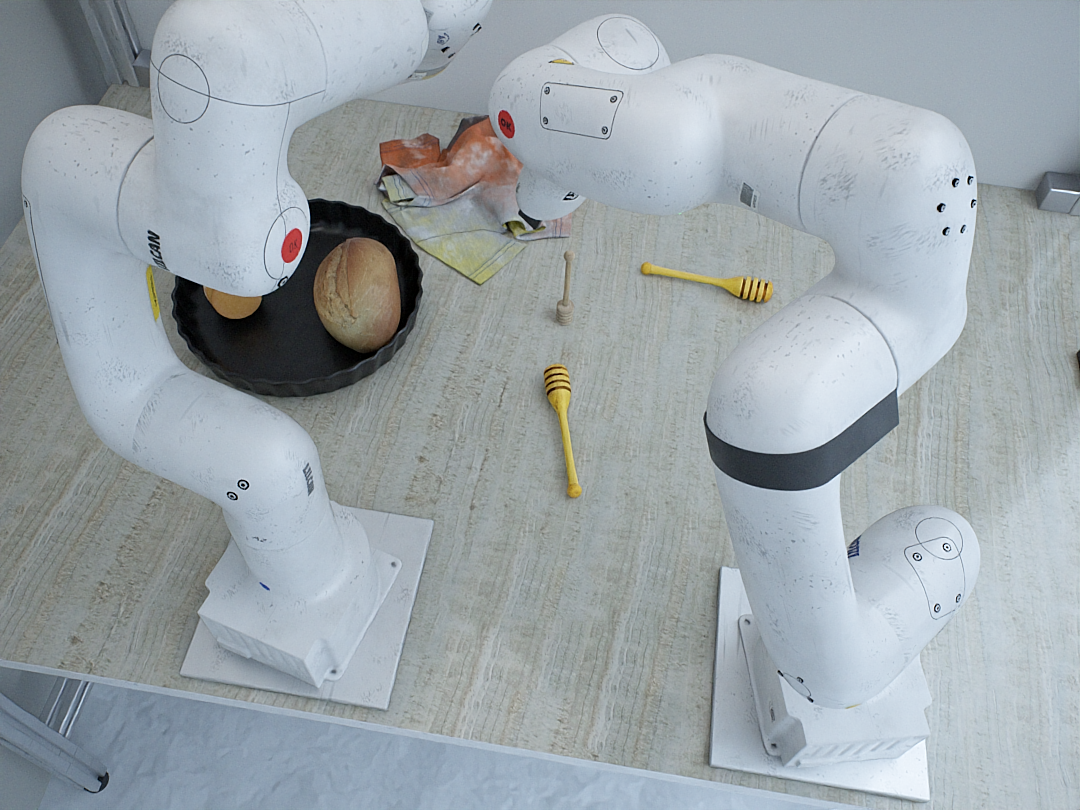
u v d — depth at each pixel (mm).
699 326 1090
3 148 1174
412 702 831
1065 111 1145
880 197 461
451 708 830
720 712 829
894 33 1096
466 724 822
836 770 805
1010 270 1162
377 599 869
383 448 978
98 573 887
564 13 1141
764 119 502
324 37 496
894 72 1137
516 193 708
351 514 840
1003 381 1063
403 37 561
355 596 799
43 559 892
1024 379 1066
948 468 994
